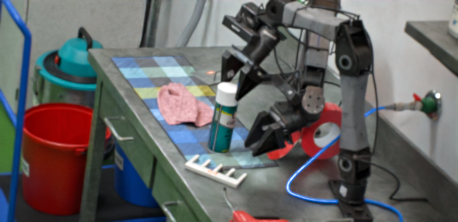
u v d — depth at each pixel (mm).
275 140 2910
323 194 2913
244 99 3352
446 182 2895
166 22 4602
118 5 4639
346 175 2838
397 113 3121
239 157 3017
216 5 4161
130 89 3284
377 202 2908
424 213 2911
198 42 4321
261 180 2925
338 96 3361
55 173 3828
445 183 2899
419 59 3017
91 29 4640
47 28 4557
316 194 2907
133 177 4017
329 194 2918
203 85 3390
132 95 3251
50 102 4395
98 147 3596
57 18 4554
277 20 2884
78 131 4074
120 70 3389
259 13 2943
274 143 2915
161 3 4642
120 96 3250
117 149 4040
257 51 2920
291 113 2916
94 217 3718
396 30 3109
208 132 3118
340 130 3061
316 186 2945
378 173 3068
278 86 2893
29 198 3932
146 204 4062
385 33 3159
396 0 3104
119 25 4684
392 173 2816
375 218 2846
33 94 4670
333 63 3420
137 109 3175
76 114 4055
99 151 3605
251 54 2920
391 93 3144
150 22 4490
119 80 3327
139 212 4031
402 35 3084
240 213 2714
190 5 4376
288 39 3628
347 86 2786
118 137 3238
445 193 2901
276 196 2863
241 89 2939
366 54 2772
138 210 4042
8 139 4705
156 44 4710
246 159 3013
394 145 3103
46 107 4026
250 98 3365
